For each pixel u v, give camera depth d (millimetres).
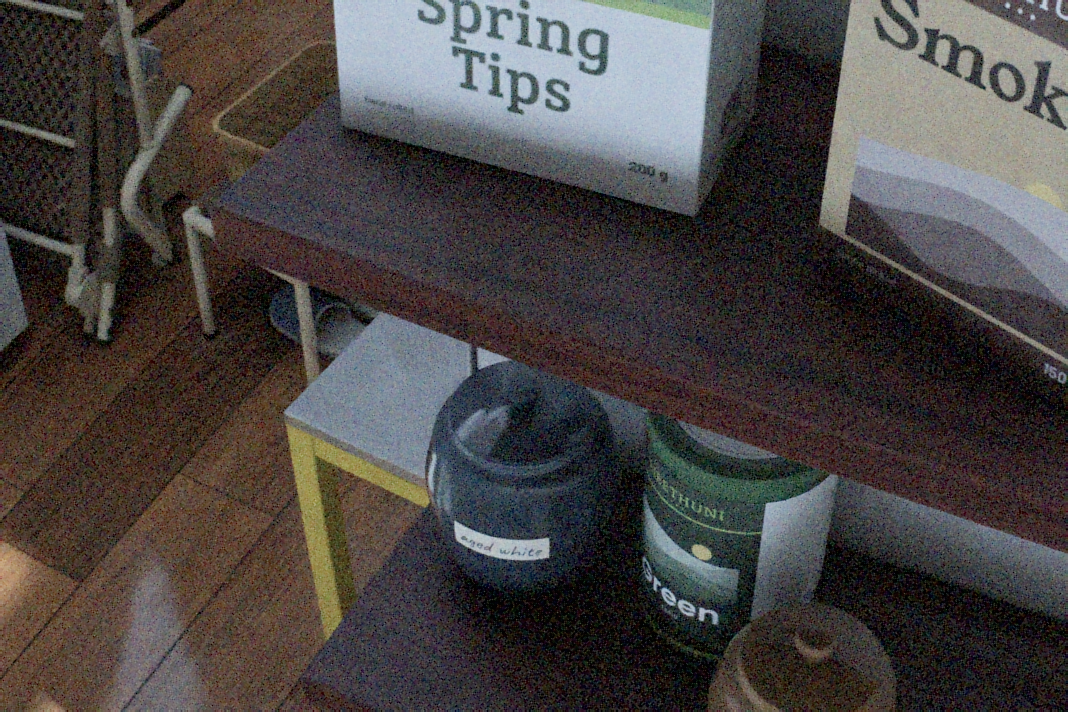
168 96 2754
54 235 2536
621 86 555
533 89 566
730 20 554
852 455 511
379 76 581
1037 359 522
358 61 579
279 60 3306
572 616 800
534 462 737
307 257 551
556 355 533
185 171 2883
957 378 532
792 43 686
